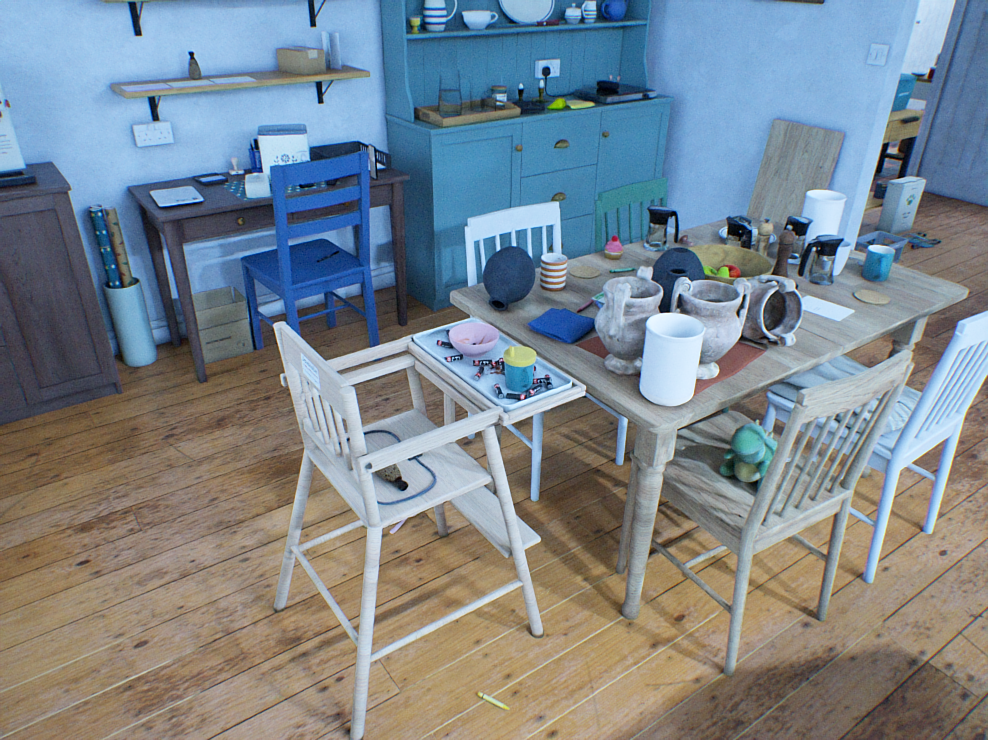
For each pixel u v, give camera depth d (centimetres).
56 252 282.3
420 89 379.8
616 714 190.2
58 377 301.6
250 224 312.4
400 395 321.8
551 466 279.6
